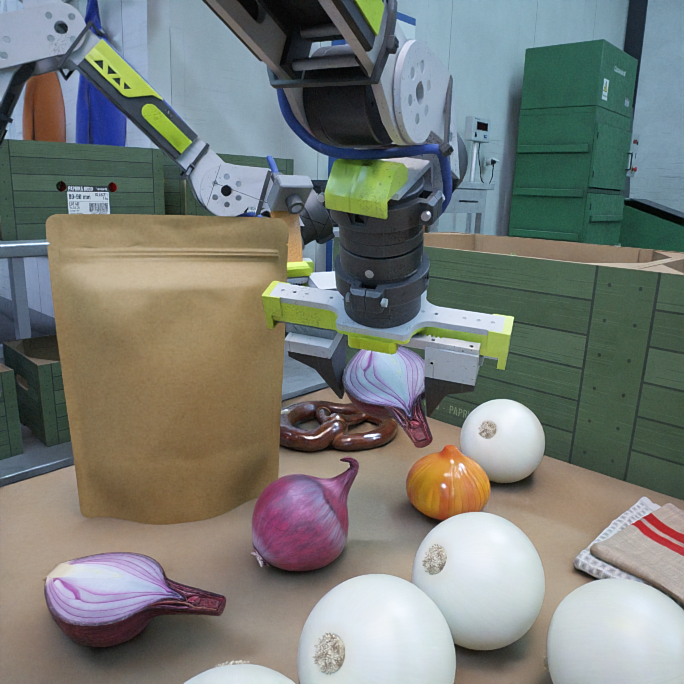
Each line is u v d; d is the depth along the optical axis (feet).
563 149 13.233
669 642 0.924
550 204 13.741
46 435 4.871
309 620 1.014
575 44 12.724
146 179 4.893
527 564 1.156
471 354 1.341
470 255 2.262
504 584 1.120
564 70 12.985
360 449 2.174
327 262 9.549
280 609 1.335
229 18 0.892
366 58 0.921
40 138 9.384
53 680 1.108
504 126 14.226
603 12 17.198
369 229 1.170
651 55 18.272
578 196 13.188
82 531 1.605
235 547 1.564
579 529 1.699
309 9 0.976
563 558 1.558
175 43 7.666
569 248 2.948
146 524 1.653
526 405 2.207
